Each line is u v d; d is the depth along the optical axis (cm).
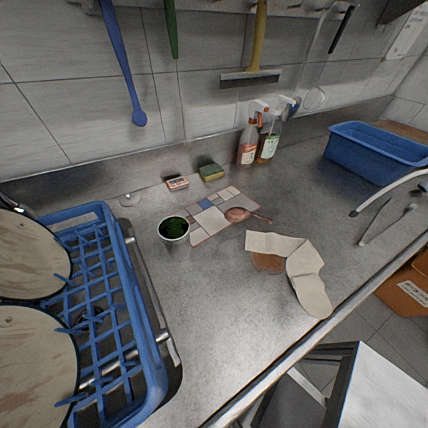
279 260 48.9
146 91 47.2
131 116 45.6
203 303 41.0
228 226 56.1
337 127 81.2
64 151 47.5
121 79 43.0
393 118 118.8
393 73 98.5
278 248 50.8
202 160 71.5
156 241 51.6
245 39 50.3
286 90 70.0
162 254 48.9
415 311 109.3
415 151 72.9
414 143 72.3
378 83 98.0
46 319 31.5
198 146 65.8
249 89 61.8
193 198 64.3
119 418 28.2
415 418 32.4
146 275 47.0
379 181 71.9
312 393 82.6
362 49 74.8
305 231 56.1
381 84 100.2
